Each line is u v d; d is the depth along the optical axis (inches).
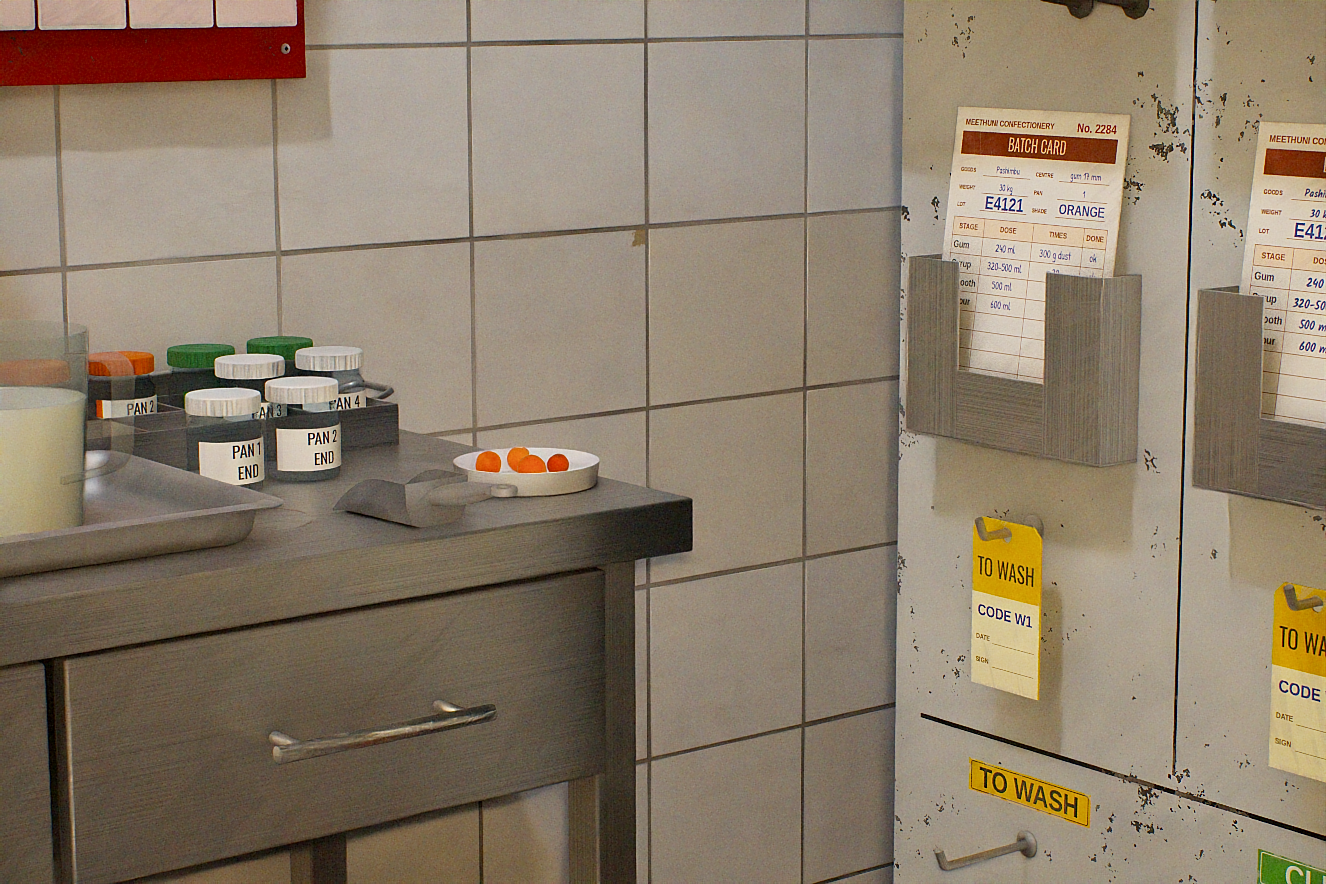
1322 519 60.59
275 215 91.07
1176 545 64.12
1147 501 64.70
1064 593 67.23
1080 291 63.87
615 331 100.56
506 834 100.55
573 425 99.93
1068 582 67.08
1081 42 64.79
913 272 68.36
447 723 71.02
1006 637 67.63
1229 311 60.35
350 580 70.33
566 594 75.06
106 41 85.51
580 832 79.08
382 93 92.96
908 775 72.59
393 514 73.18
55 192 85.97
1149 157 63.49
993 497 68.86
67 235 86.43
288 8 88.01
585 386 100.04
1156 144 63.27
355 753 71.43
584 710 76.01
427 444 86.14
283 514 74.89
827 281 106.74
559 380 99.26
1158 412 64.12
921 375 68.53
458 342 96.28
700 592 104.82
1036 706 68.44
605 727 76.57
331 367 84.88
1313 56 59.41
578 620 75.45
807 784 109.70
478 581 72.86
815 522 108.05
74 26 83.49
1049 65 65.70
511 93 96.26
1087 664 66.87
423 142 94.25
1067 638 67.32
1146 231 63.81
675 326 102.29
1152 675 65.18
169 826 68.24
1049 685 67.99
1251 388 60.08
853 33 105.86
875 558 110.37
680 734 105.15
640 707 103.72
